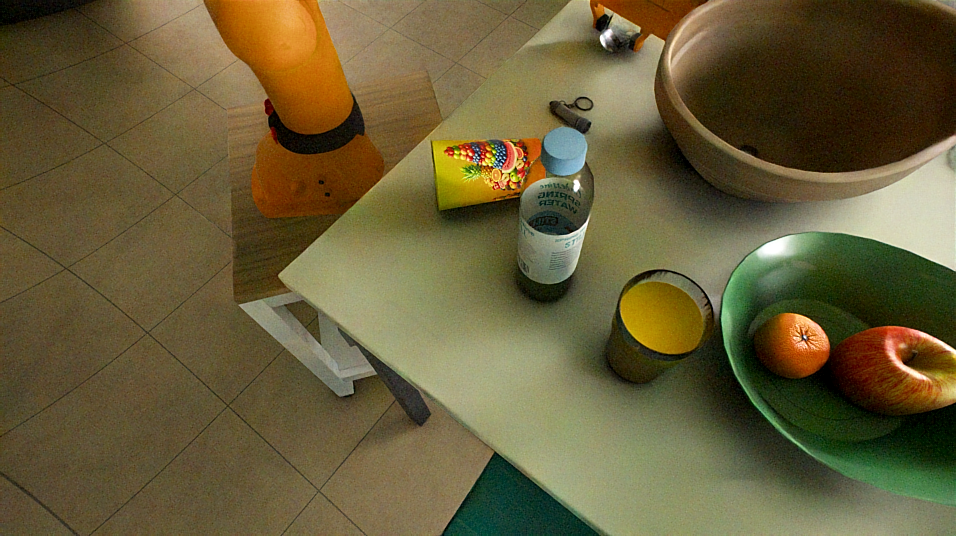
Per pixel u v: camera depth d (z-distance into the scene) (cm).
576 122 65.7
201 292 141.2
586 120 65.2
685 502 45.7
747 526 44.8
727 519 45.1
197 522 114.4
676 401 50.0
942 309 49.0
